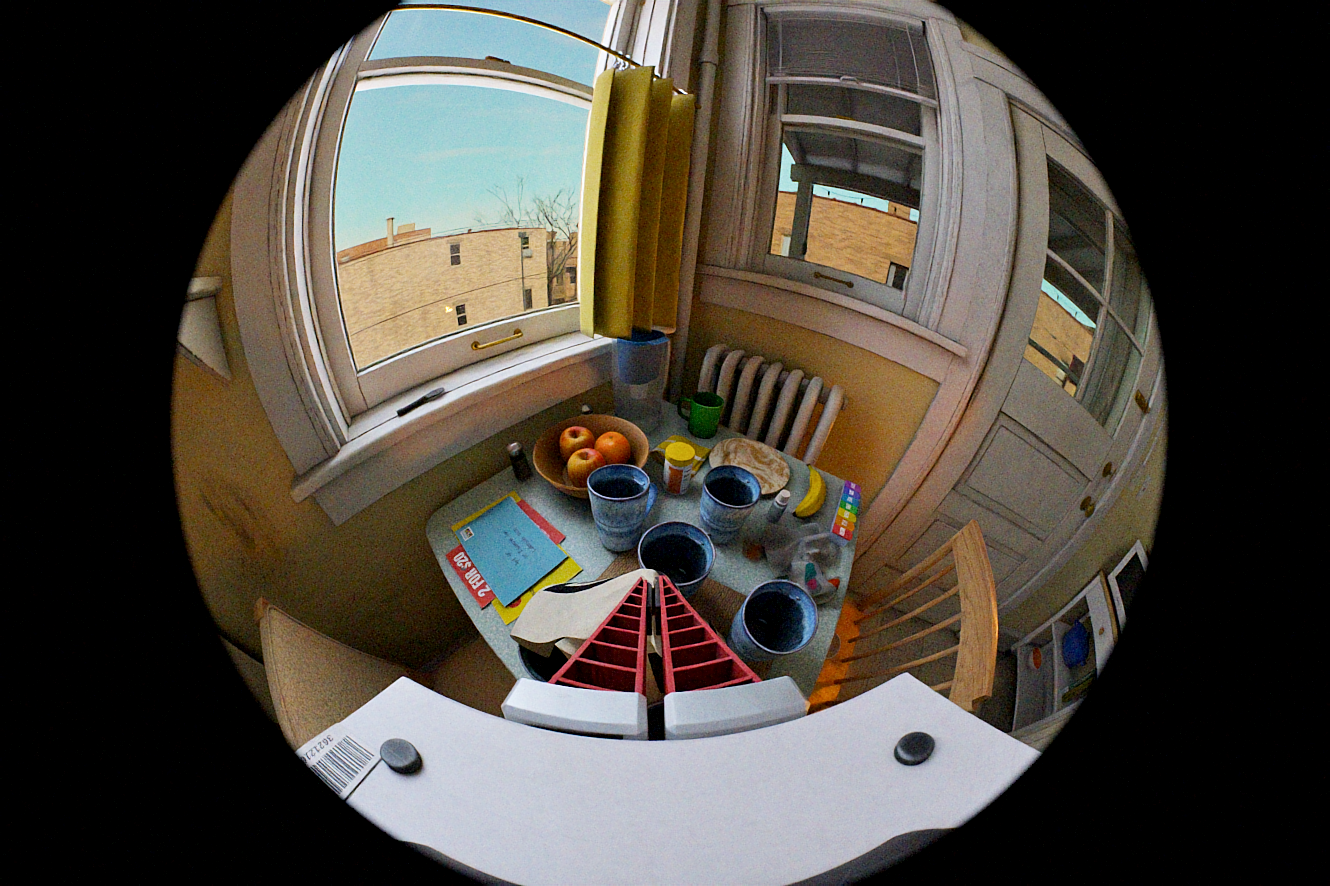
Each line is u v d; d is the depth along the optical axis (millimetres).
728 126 536
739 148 564
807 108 1038
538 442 523
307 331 156
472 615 283
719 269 782
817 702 368
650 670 181
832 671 430
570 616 157
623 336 579
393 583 369
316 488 190
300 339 146
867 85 242
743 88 425
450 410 394
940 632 698
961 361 474
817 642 296
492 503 465
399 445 345
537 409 600
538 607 203
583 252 503
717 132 577
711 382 835
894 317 544
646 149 403
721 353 817
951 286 420
